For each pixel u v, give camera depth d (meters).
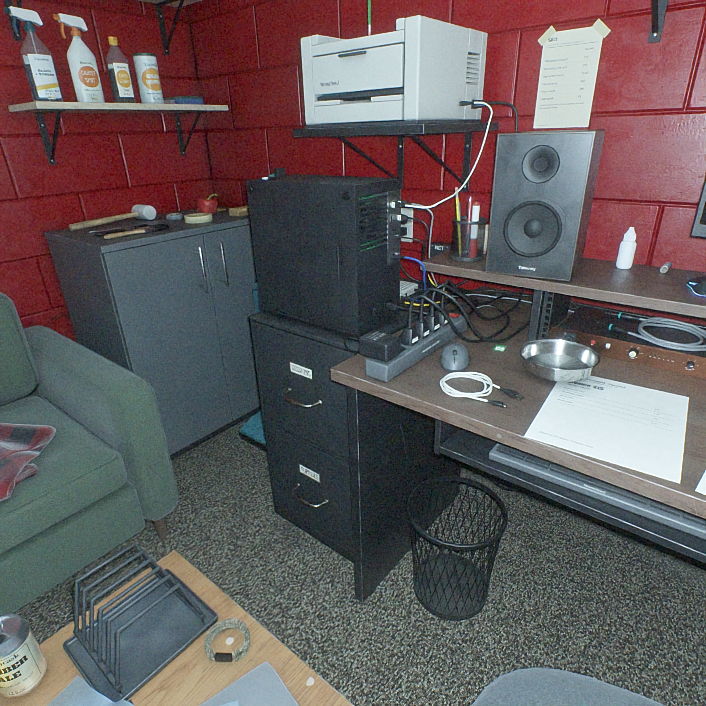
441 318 1.121
